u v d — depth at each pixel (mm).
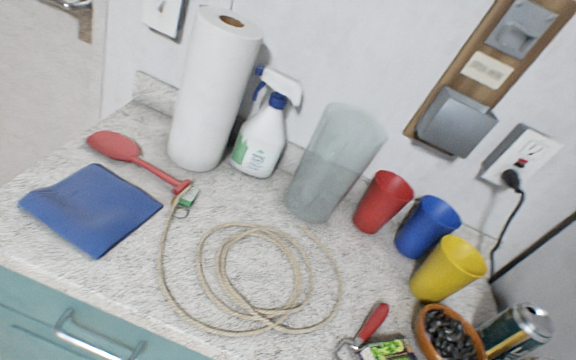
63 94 948
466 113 586
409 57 630
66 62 889
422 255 765
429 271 628
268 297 546
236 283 543
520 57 573
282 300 551
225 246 587
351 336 549
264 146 697
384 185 751
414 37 610
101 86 812
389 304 626
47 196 513
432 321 578
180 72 748
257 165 727
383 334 574
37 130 1044
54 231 489
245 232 612
